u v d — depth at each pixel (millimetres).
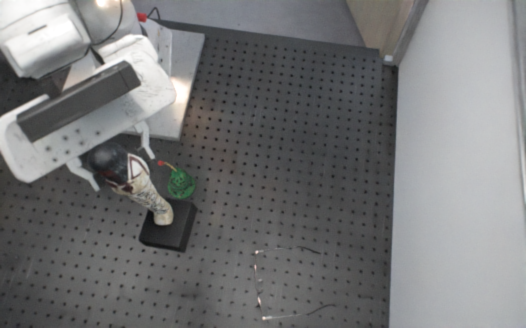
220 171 1087
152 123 1102
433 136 831
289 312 954
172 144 1101
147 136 574
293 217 1037
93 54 1028
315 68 1201
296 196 1057
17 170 518
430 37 945
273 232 1022
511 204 515
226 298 962
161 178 1066
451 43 805
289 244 1012
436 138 812
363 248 1013
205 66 1194
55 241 1000
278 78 1185
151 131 1093
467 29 735
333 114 1147
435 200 771
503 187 540
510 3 546
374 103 1163
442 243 711
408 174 963
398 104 1150
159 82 564
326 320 950
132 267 982
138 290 964
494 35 627
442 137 781
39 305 946
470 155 651
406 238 911
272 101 1157
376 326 948
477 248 586
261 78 1184
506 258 510
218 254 998
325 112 1148
